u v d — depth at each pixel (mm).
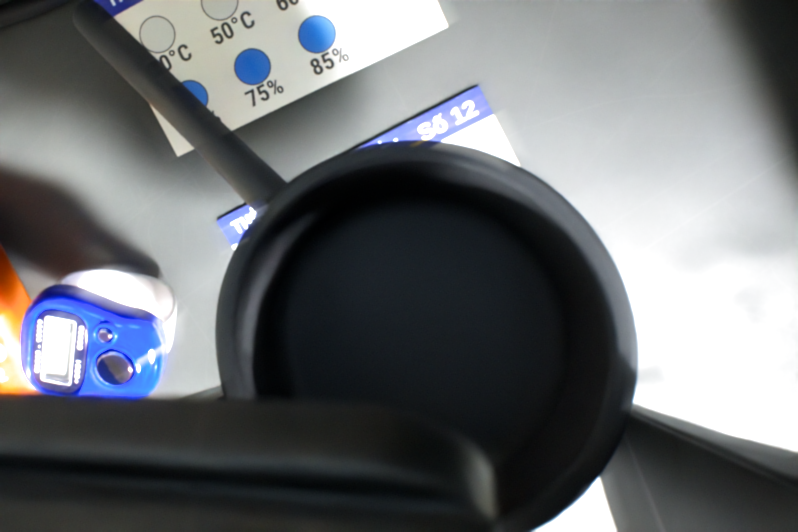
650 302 212
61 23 213
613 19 192
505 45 198
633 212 206
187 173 221
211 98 212
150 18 208
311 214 146
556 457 122
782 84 191
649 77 195
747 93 193
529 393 148
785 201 199
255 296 142
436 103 205
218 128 140
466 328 153
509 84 201
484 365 151
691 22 190
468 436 150
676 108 196
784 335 209
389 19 199
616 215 206
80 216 230
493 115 202
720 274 207
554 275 145
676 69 194
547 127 202
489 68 200
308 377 160
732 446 86
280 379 158
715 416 219
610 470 124
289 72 207
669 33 192
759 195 200
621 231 207
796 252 202
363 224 163
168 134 217
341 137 211
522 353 150
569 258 126
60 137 223
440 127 205
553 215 119
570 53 196
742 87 193
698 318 211
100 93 218
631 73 196
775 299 207
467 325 153
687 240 206
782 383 213
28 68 219
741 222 202
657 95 196
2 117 224
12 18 210
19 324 225
